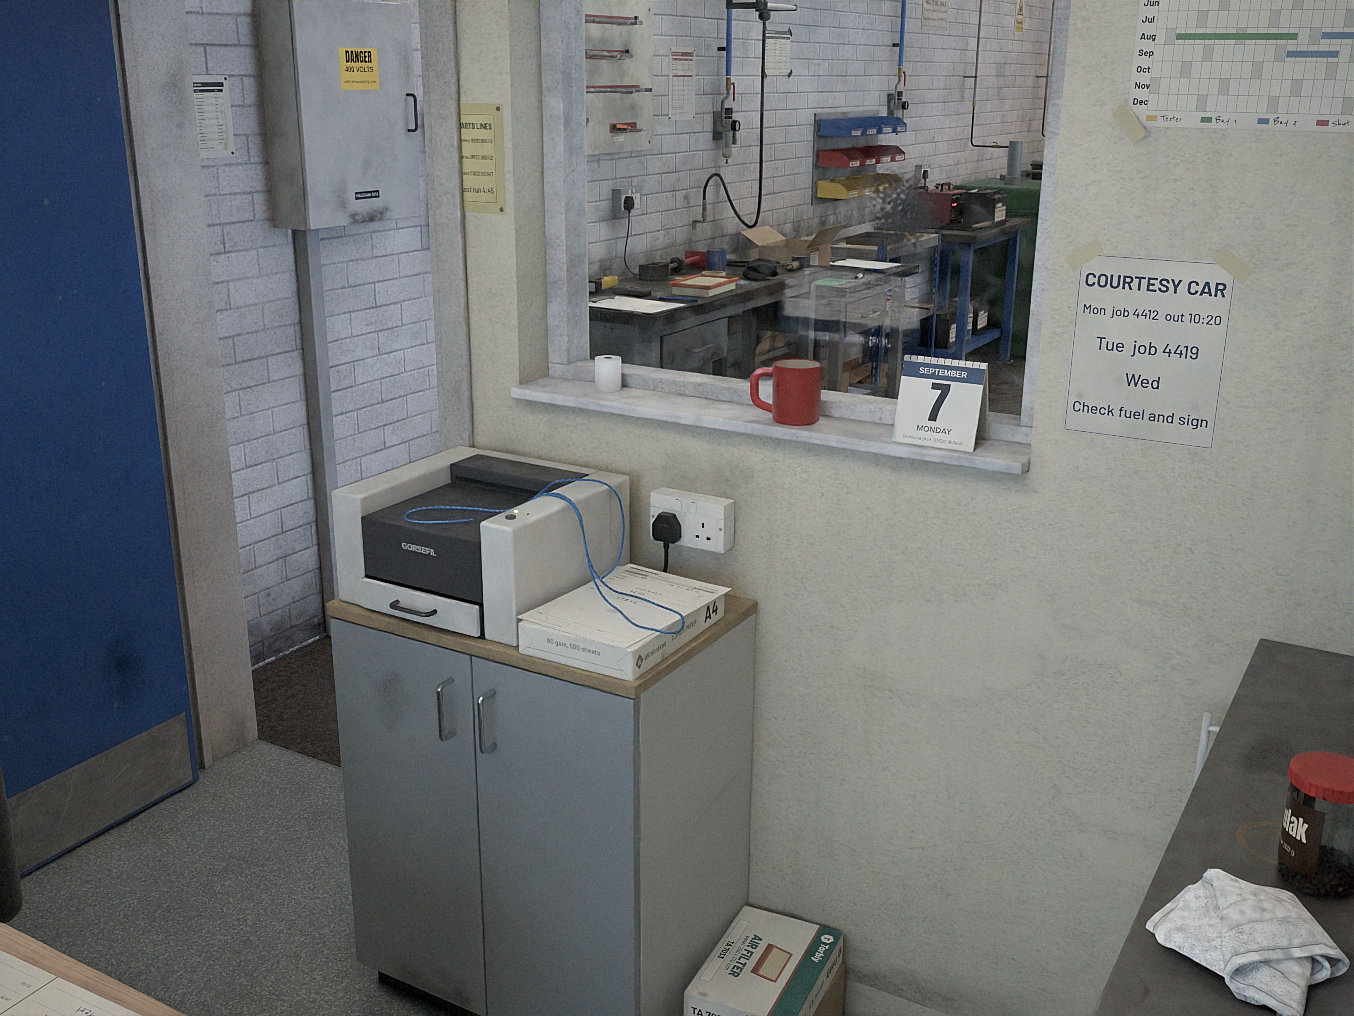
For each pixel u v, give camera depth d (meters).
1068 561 2.029
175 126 2.998
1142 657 2.009
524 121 2.363
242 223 3.627
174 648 3.172
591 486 2.279
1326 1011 1.149
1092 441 1.962
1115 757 2.073
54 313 2.757
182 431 3.151
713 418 2.248
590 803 2.114
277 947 2.689
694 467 2.328
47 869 2.945
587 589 2.226
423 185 4.219
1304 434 1.813
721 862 2.384
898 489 2.141
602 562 2.312
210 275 3.147
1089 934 2.176
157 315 3.024
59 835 2.970
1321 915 1.280
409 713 2.273
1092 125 1.847
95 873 2.932
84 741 2.990
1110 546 1.989
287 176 3.650
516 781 2.185
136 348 2.945
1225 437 1.866
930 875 2.301
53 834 2.955
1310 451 1.814
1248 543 1.887
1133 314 1.883
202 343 3.159
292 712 3.670
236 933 2.731
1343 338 1.758
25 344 2.711
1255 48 1.719
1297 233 1.753
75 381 2.825
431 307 4.345
